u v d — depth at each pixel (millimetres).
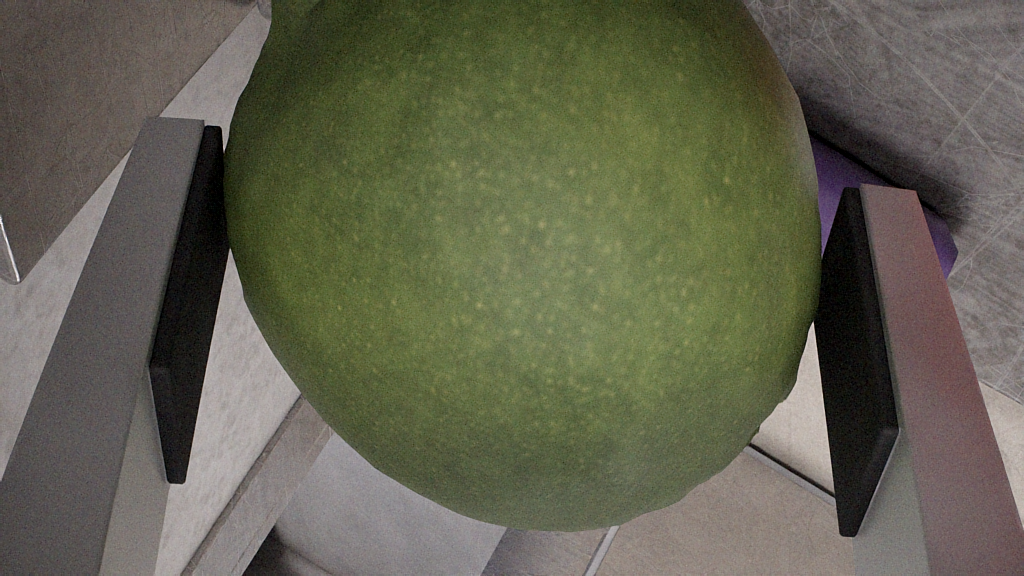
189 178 145
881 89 293
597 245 131
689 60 135
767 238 141
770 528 1900
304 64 137
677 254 134
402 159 129
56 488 121
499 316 133
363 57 131
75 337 131
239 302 600
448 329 134
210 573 678
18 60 289
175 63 350
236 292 593
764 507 1912
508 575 1870
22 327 450
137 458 130
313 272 138
